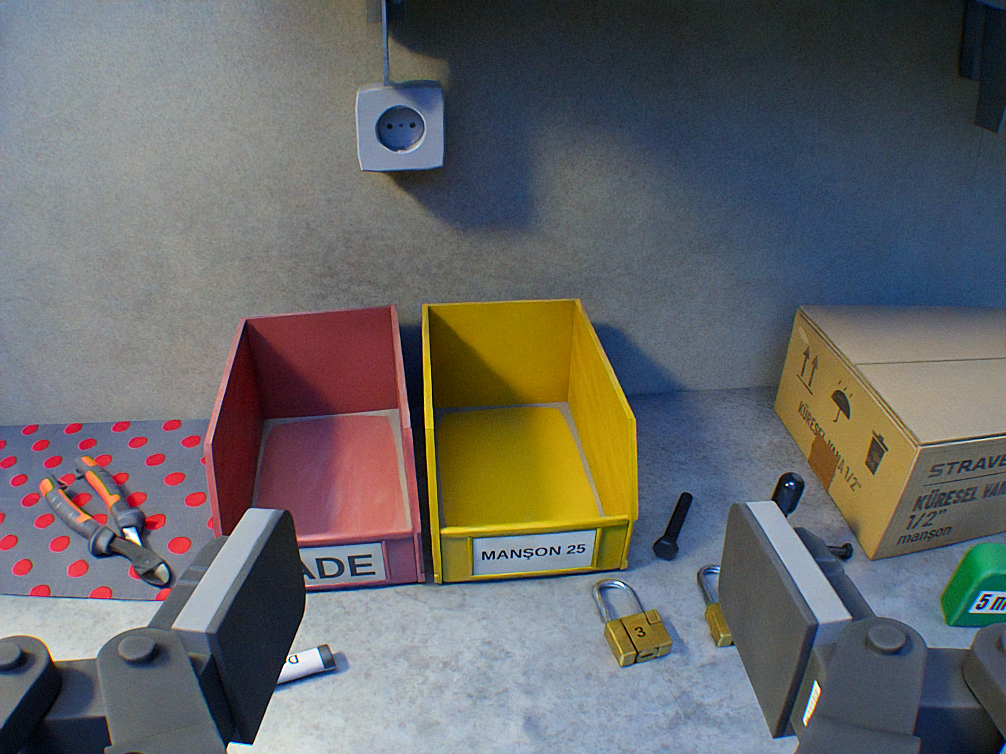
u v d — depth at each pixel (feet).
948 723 0.211
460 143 1.990
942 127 2.070
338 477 2.058
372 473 2.078
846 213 2.226
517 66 1.884
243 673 0.288
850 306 2.191
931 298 2.455
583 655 1.542
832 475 1.979
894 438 1.646
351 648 1.553
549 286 2.265
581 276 2.258
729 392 2.509
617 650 1.507
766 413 2.390
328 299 2.203
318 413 2.321
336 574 1.671
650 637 1.519
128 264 2.047
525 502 1.973
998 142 2.110
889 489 1.665
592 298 2.304
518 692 1.455
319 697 1.426
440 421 2.308
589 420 2.075
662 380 2.507
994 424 1.581
